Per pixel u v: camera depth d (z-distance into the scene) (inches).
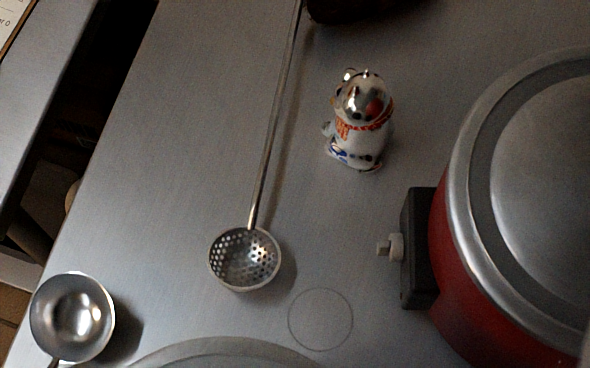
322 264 32.34
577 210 22.45
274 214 33.17
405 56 34.25
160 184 34.22
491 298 22.91
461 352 29.34
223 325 32.24
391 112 29.94
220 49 35.55
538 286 22.49
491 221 23.17
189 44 35.83
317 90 34.38
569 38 33.44
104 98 55.08
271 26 35.51
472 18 34.30
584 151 22.87
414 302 29.12
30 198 63.09
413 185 32.68
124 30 64.90
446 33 34.27
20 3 37.45
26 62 36.76
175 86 35.36
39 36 37.04
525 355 24.83
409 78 33.95
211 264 32.10
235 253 32.96
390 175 32.93
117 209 34.19
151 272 33.24
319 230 32.73
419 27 34.52
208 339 23.59
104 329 32.49
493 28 34.04
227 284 31.00
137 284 33.19
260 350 23.24
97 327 32.75
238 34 35.63
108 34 66.66
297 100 34.39
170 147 34.62
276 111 32.90
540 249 22.55
